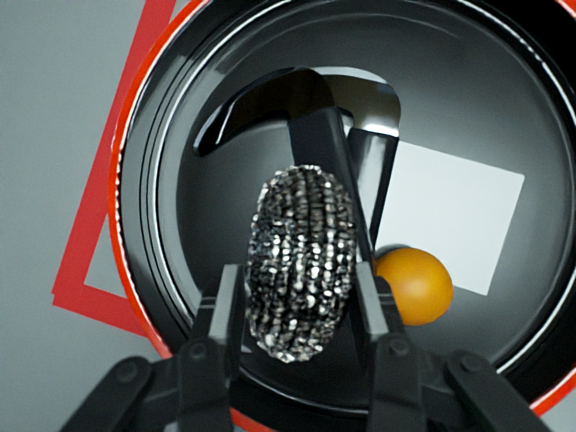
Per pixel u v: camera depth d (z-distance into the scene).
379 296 0.134
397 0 0.268
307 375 0.274
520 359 0.250
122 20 0.316
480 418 0.093
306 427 0.245
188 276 0.285
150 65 0.243
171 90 0.274
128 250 0.248
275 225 0.132
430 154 0.265
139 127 0.257
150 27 0.313
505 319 0.259
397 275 0.221
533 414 0.091
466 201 0.262
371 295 0.128
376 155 0.244
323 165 0.228
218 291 0.137
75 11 0.321
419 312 0.219
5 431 0.326
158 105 0.268
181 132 0.286
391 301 0.131
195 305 0.284
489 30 0.261
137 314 0.243
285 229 0.123
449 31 0.264
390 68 0.269
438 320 0.264
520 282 0.258
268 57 0.279
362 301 0.126
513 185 0.259
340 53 0.273
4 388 0.326
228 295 0.130
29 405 0.323
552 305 0.250
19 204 0.326
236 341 0.127
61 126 0.322
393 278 0.221
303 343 0.127
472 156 0.262
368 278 0.136
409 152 0.267
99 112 0.318
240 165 0.281
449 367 0.103
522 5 0.235
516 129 0.259
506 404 0.093
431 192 0.265
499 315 0.259
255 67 0.280
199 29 0.255
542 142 0.257
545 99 0.257
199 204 0.284
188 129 0.286
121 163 0.246
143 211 0.275
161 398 0.103
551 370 0.225
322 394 0.273
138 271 0.253
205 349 0.107
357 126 0.258
